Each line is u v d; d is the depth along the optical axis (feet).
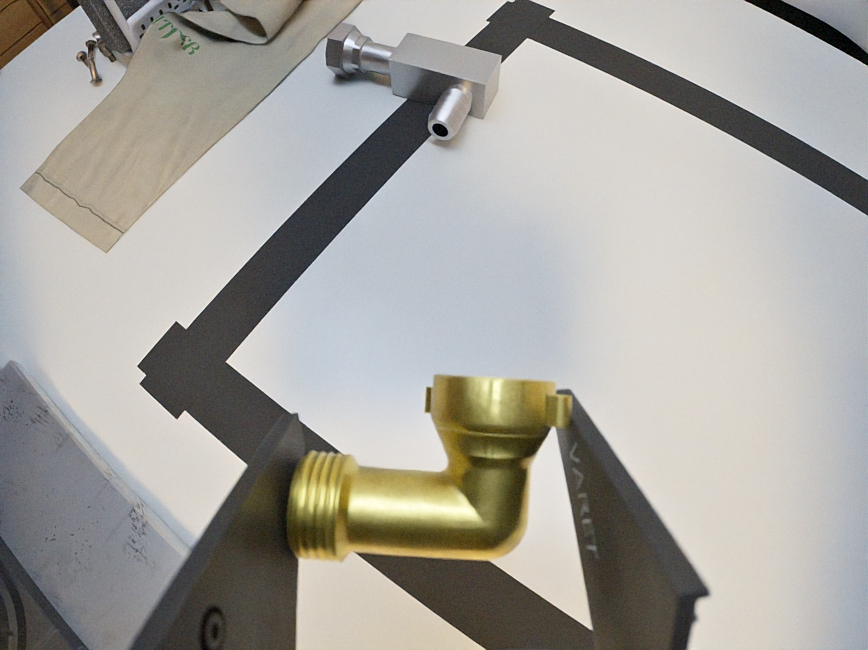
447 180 0.988
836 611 0.674
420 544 0.359
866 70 1.135
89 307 0.898
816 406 0.801
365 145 1.025
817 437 0.781
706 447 0.782
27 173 1.038
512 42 1.144
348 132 1.042
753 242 0.927
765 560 0.711
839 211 0.956
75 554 0.692
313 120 1.058
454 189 0.979
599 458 0.305
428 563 0.726
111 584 0.676
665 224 0.943
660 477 0.766
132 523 0.712
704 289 0.889
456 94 0.970
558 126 1.039
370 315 0.880
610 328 0.863
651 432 0.794
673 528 0.736
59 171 1.025
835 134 1.040
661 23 1.179
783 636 0.666
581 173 0.990
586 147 1.016
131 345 0.866
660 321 0.867
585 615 0.694
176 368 0.847
